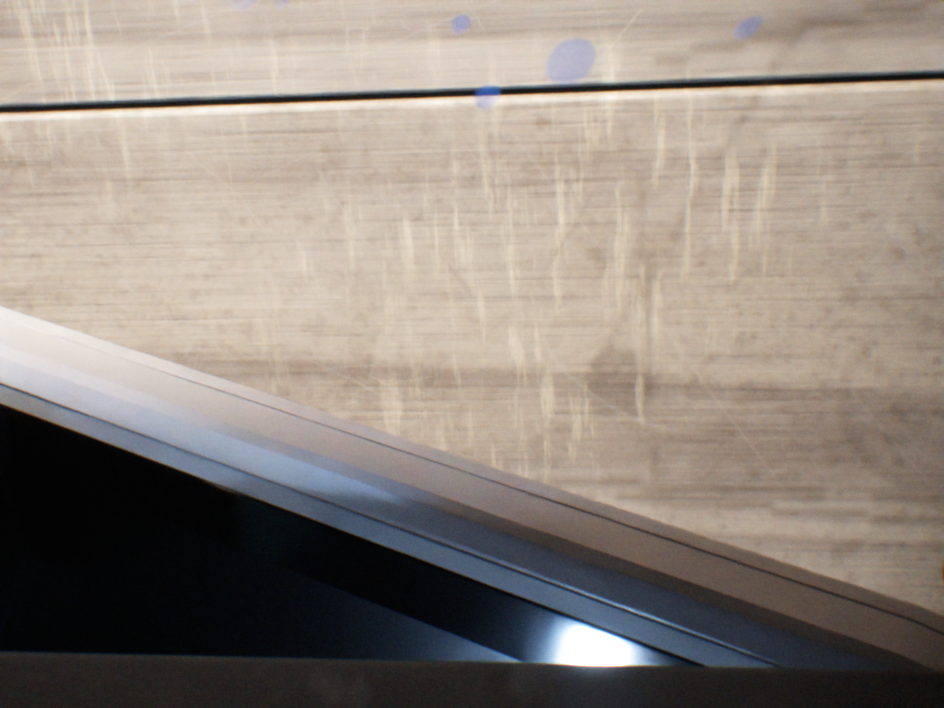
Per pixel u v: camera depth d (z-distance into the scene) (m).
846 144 0.303
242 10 0.306
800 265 0.317
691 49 0.298
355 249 0.329
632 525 0.077
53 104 0.322
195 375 0.092
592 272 0.324
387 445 0.084
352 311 0.336
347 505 0.081
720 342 0.328
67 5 0.310
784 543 0.351
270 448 0.084
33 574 0.100
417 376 0.342
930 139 0.300
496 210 0.320
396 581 0.082
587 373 0.336
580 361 0.335
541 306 0.329
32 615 0.102
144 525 0.092
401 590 0.082
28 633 0.103
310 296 0.336
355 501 0.081
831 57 0.295
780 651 0.069
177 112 0.319
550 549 0.075
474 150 0.314
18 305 0.347
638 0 0.295
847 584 0.072
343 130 0.316
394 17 0.303
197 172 0.325
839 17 0.291
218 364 0.347
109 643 0.098
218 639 0.092
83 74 0.317
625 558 0.074
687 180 0.311
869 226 0.311
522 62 0.304
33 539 0.099
